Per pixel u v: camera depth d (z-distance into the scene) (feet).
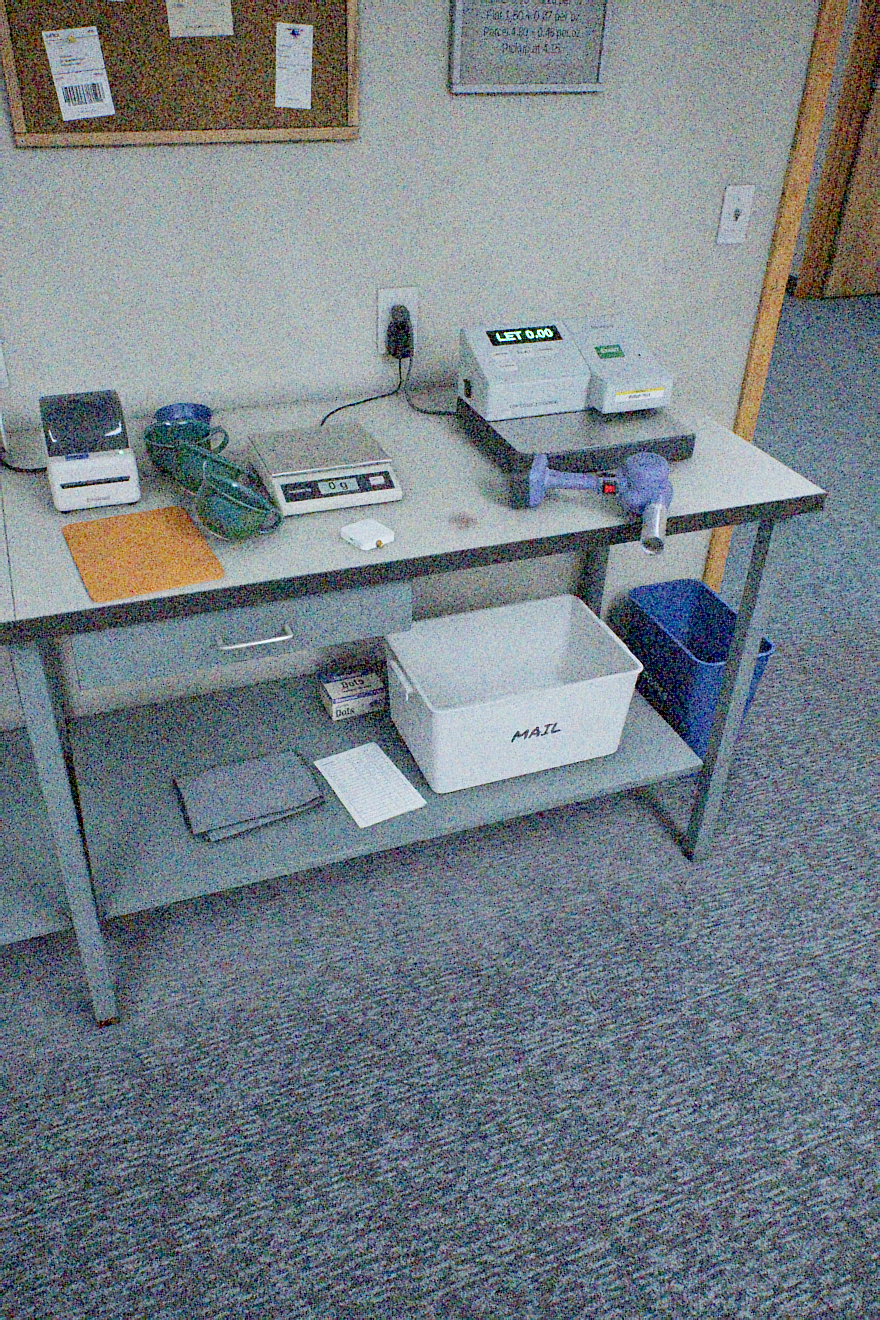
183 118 5.564
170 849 6.277
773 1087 6.053
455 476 5.818
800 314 19.128
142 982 6.514
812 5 6.514
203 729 7.233
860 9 17.399
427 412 6.569
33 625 4.505
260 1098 5.891
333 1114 5.825
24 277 5.738
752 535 11.793
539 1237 5.307
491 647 7.453
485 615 7.292
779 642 9.975
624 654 6.926
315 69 5.666
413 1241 5.270
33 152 5.435
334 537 5.180
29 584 4.716
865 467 13.472
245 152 5.799
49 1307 4.964
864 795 8.191
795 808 8.040
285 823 6.493
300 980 6.566
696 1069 6.134
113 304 5.980
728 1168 5.641
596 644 7.257
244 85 5.584
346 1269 5.149
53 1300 4.990
